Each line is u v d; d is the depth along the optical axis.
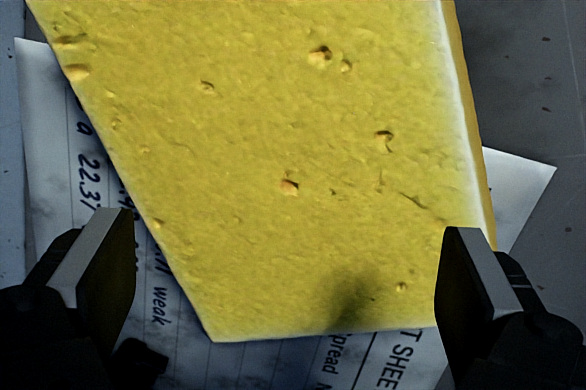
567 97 0.249
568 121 0.255
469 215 0.222
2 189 0.324
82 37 0.204
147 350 0.380
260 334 0.277
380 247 0.237
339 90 0.202
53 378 0.085
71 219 0.329
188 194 0.236
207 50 0.200
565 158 0.266
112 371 0.382
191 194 0.236
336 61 0.196
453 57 0.193
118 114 0.220
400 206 0.225
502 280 0.128
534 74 0.245
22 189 0.322
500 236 0.295
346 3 0.184
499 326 0.119
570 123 0.256
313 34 0.192
